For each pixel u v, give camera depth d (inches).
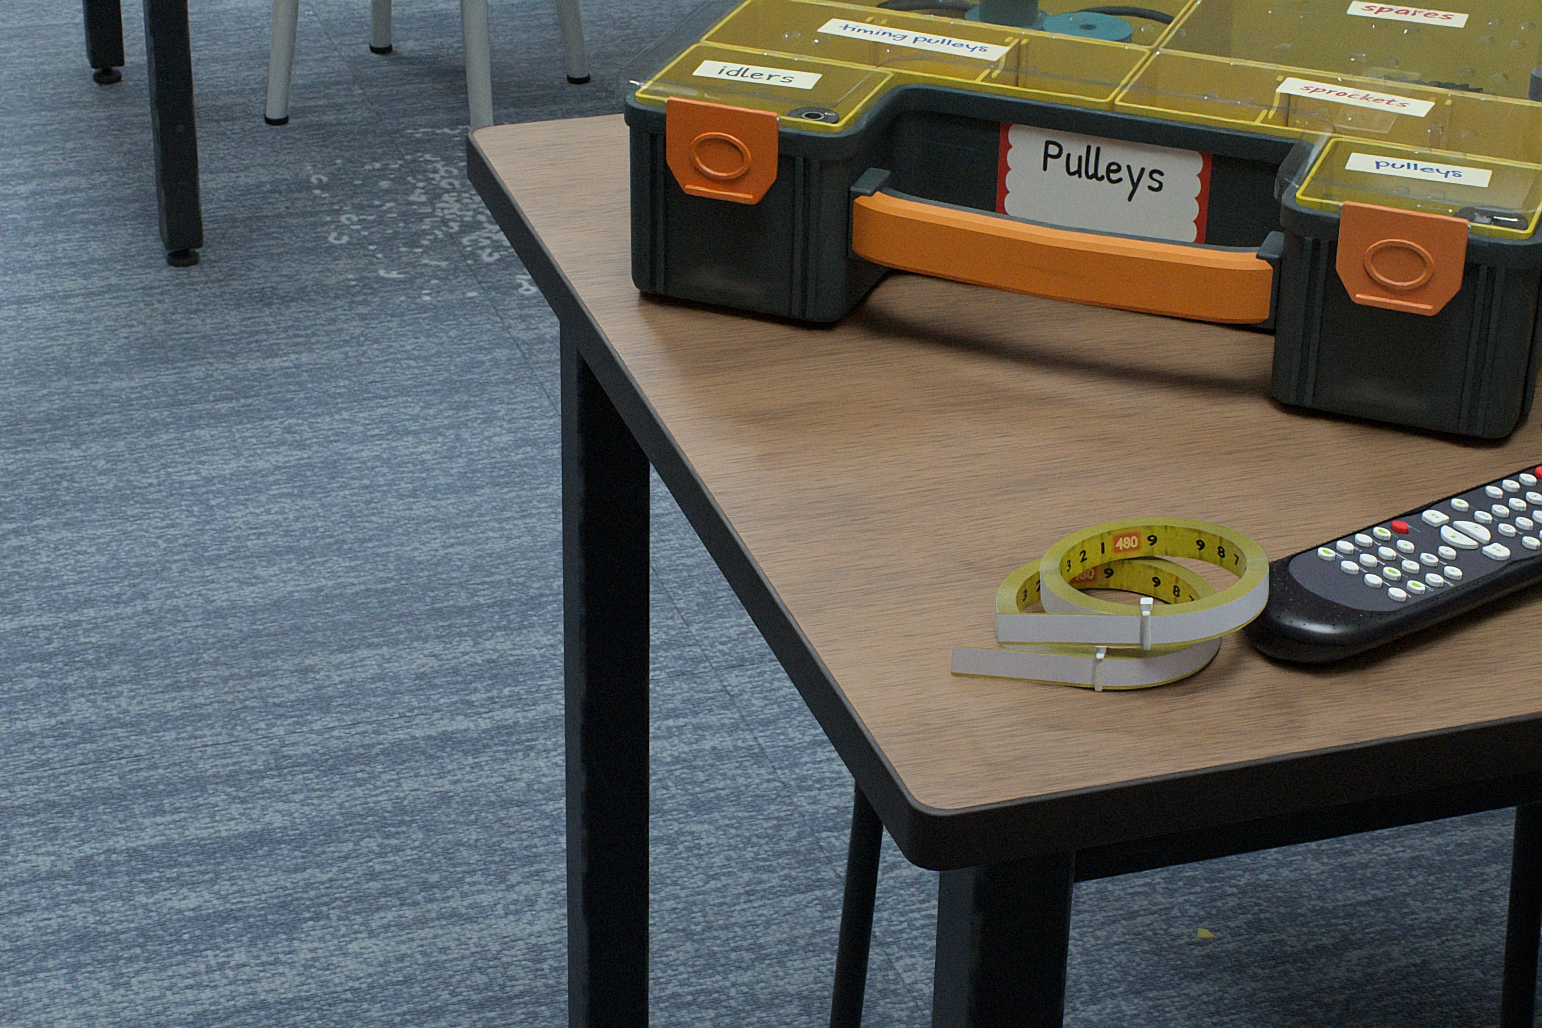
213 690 102.91
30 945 90.59
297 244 134.55
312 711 101.90
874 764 45.56
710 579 109.93
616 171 64.45
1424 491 52.83
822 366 56.61
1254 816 45.83
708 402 55.26
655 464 54.98
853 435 54.25
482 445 118.51
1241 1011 88.94
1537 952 81.01
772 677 104.27
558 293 60.12
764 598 49.74
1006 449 53.89
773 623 49.45
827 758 100.03
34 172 140.97
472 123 142.93
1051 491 52.58
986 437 54.27
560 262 60.40
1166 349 57.51
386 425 119.81
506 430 119.64
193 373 123.43
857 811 82.72
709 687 103.65
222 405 121.03
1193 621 46.49
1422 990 89.96
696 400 55.32
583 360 66.16
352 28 158.12
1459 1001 89.54
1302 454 53.94
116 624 106.48
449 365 124.48
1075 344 57.62
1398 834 96.87
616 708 70.22
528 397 122.13
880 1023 88.15
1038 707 46.61
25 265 132.11
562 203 62.93
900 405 55.29
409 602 108.14
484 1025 87.74
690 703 102.76
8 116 146.83
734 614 107.84
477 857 94.87
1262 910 93.24
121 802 97.10
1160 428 54.70
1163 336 57.99
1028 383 56.16
